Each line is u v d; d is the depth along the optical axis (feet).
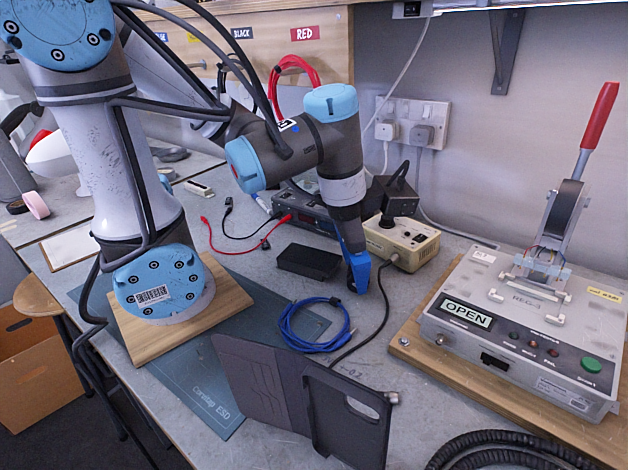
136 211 1.011
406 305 1.773
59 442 4.196
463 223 2.342
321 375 0.909
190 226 2.597
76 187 3.385
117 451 4.060
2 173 3.039
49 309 3.187
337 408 0.994
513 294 1.503
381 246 2.048
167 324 1.708
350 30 1.509
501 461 1.130
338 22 1.508
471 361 1.398
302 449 1.228
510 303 1.459
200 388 1.449
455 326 1.379
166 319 1.689
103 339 1.722
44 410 4.438
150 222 1.044
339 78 1.635
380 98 2.250
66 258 2.325
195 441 1.277
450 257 2.074
